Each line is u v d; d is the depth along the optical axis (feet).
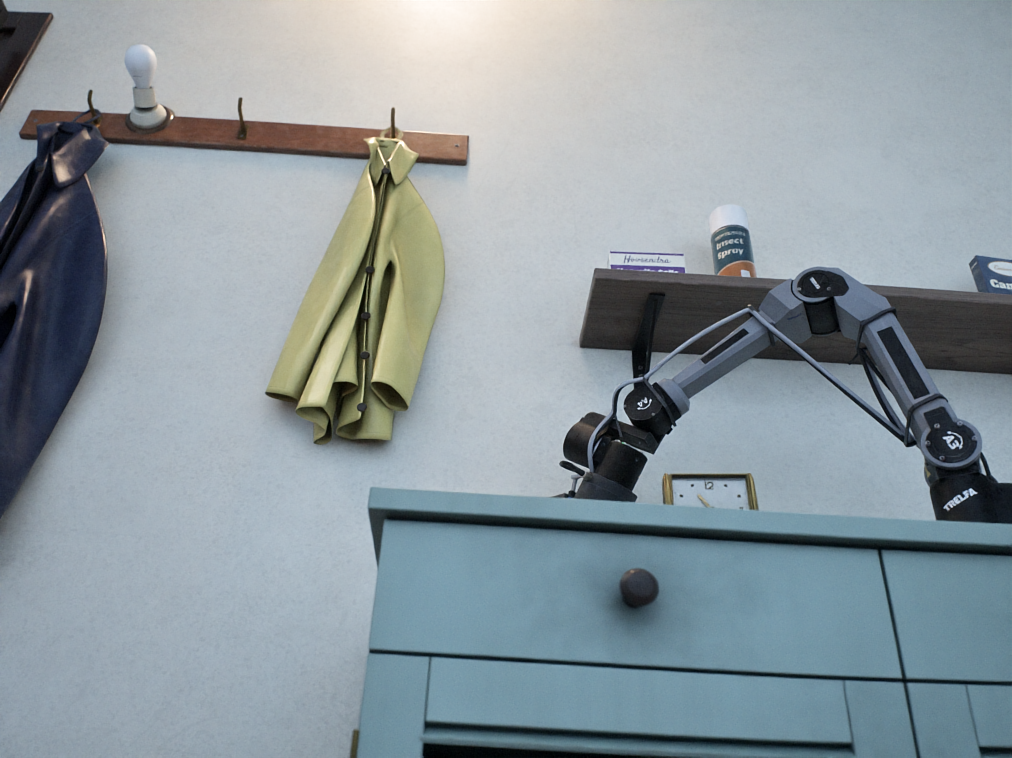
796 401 4.698
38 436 4.229
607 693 2.483
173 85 5.896
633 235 5.319
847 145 5.863
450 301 4.973
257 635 3.874
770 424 4.610
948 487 3.156
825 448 4.543
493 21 6.445
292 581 4.018
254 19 6.338
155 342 4.722
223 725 3.657
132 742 3.599
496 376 4.700
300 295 4.946
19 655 3.769
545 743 2.394
